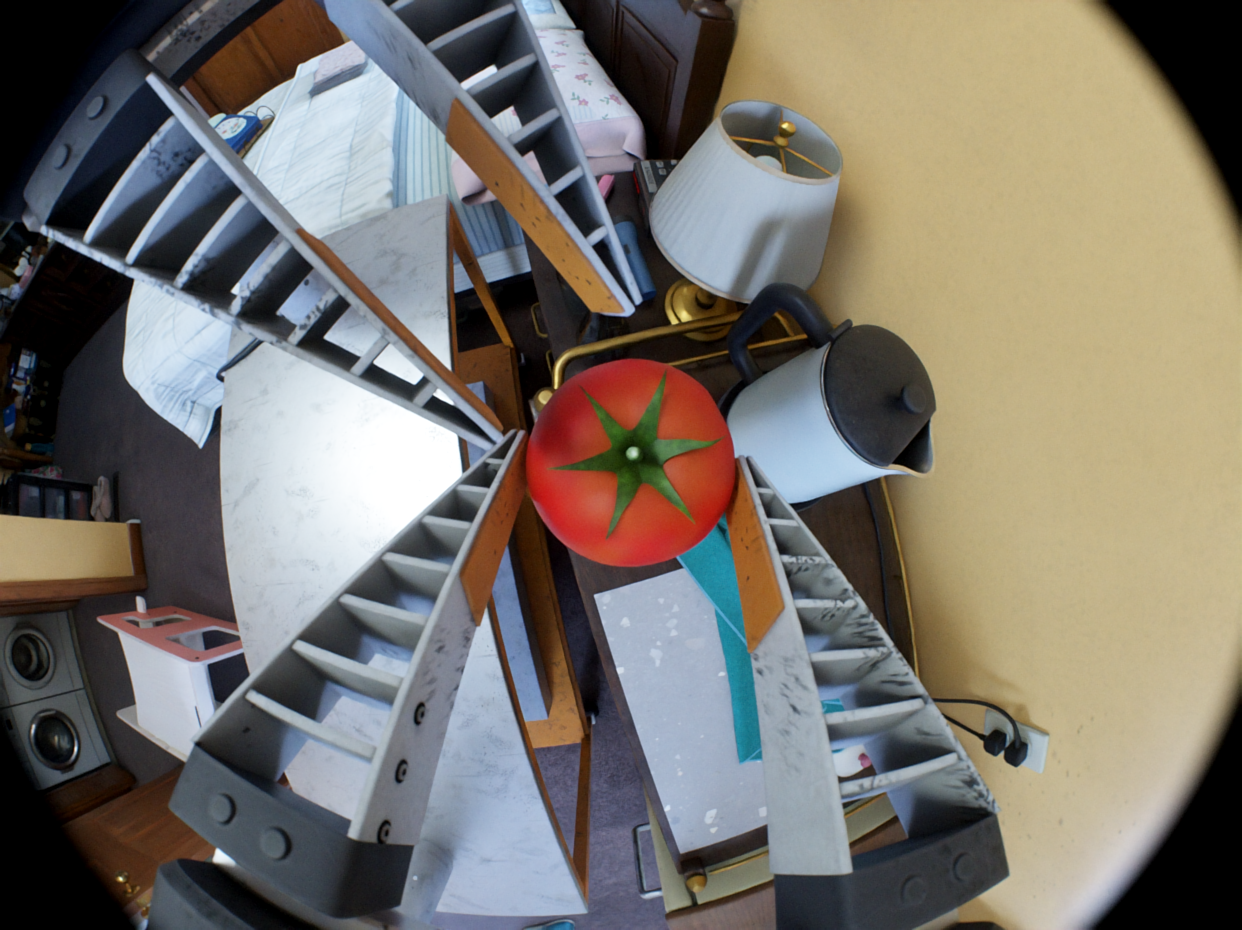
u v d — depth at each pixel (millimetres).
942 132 222
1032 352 230
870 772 405
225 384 447
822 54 295
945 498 393
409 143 751
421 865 311
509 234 905
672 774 403
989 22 98
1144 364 117
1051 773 183
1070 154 113
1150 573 120
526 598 951
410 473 442
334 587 415
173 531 1115
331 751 375
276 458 435
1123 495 152
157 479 1142
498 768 390
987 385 296
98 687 869
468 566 70
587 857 473
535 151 68
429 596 73
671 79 587
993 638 318
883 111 273
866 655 57
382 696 53
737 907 312
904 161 287
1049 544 240
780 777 51
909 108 240
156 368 669
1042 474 244
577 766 1089
